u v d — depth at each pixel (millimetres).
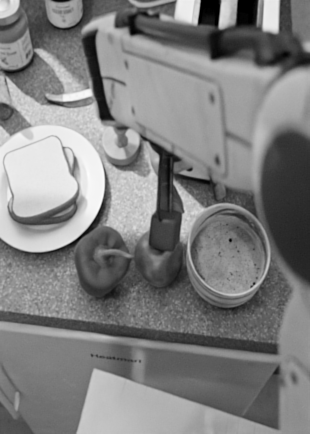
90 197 808
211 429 643
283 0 1034
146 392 660
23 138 851
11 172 800
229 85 186
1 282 760
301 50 180
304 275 143
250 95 174
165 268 718
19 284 759
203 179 827
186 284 767
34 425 1360
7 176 796
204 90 203
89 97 905
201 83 204
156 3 1011
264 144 149
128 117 296
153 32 245
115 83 301
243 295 685
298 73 134
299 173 133
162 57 234
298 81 133
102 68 308
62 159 812
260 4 748
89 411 648
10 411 1041
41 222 785
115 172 847
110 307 749
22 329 802
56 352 863
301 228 138
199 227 750
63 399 1109
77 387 1021
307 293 150
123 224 807
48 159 811
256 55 173
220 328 740
